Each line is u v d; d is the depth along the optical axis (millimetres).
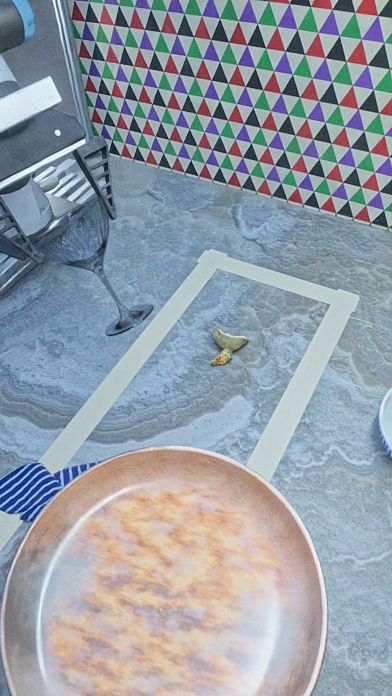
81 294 860
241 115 923
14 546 586
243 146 968
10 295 865
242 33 814
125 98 1023
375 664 495
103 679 429
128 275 886
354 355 752
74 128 523
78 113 1089
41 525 489
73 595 475
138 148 1103
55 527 505
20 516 602
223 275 877
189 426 684
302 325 795
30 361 768
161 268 895
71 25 958
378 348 759
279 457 648
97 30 941
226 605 465
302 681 404
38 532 487
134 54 940
